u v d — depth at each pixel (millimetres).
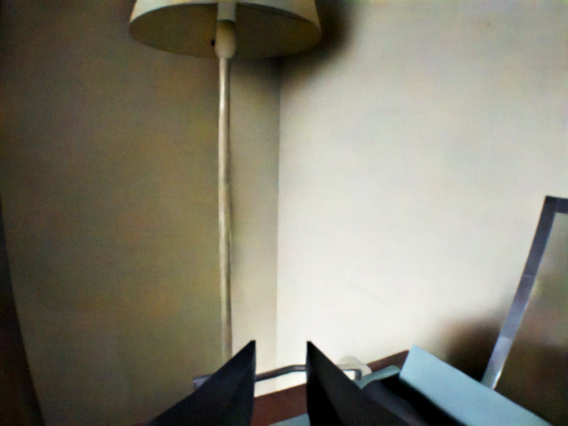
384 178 661
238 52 877
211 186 969
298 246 972
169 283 956
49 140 769
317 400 93
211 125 943
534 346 414
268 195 1049
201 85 913
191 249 970
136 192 882
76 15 745
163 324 964
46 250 800
